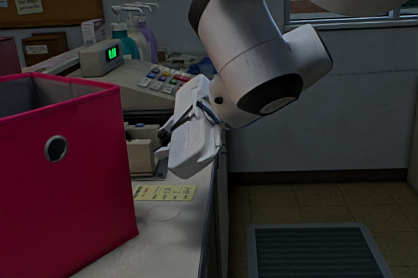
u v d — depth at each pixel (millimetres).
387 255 2136
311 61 546
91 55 1122
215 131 625
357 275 2002
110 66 1215
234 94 522
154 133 1065
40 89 817
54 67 1487
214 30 514
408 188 2791
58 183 608
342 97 2703
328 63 566
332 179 2911
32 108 838
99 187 669
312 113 2751
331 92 2695
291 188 2875
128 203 731
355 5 321
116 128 677
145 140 973
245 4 506
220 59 520
